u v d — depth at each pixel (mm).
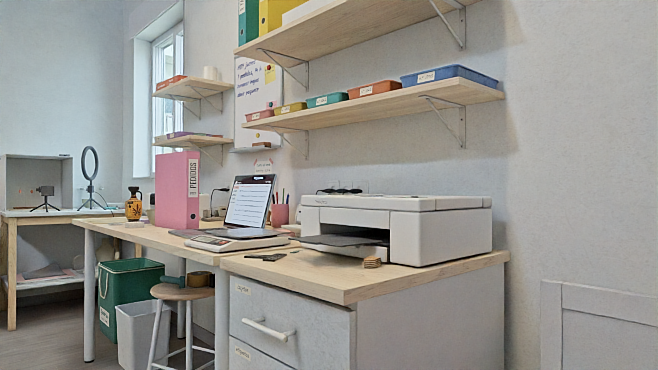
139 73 3515
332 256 1024
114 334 2440
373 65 1514
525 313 1110
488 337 1049
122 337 2100
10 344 2431
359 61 1566
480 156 1207
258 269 877
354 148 1582
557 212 1053
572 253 1027
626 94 947
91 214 2983
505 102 1153
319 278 774
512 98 1139
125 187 3636
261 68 2041
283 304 849
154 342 1741
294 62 1800
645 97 922
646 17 921
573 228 1026
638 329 894
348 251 997
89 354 2174
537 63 1091
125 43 3659
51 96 3339
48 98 3325
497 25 1172
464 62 1246
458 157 1259
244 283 961
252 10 1652
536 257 1090
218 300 1103
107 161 3618
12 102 3168
